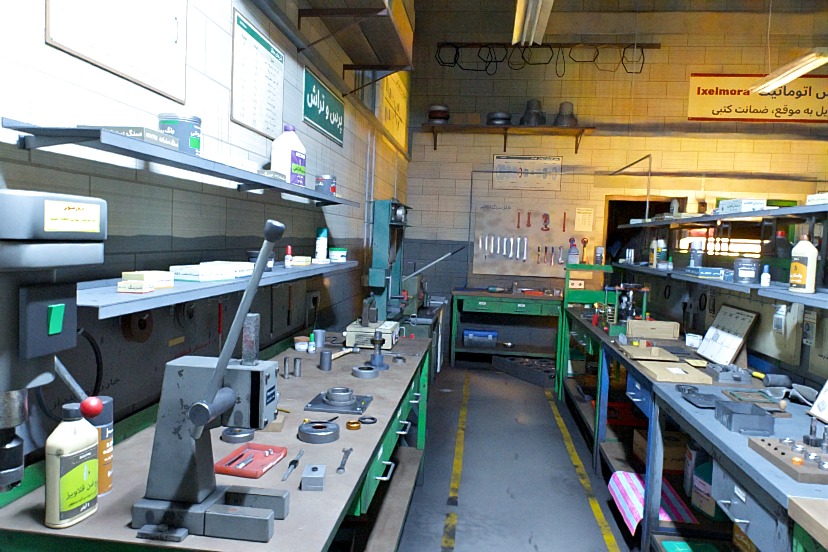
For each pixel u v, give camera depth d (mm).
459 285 7400
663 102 7007
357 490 1536
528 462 4032
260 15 2528
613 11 7020
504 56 7194
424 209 7402
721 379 2712
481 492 3523
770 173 6910
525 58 7166
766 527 1612
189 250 2016
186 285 1634
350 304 4548
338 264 3080
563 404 5516
